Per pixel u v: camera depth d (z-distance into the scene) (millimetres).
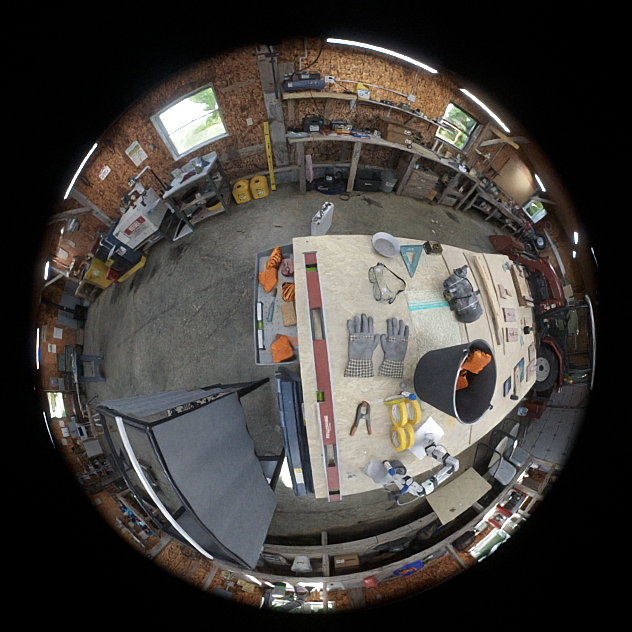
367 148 1501
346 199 1924
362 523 1086
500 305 624
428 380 479
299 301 662
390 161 1682
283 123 991
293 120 984
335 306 658
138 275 1808
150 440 212
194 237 1876
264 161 1612
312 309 647
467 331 623
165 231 1717
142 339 1589
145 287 1749
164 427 263
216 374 1526
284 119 946
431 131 831
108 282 1708
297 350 738
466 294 540
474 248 1866
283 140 1276
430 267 697
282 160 1633
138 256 1737
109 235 872
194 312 1653
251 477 554
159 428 244
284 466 1338
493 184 1070
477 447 1223
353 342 608
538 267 884
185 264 1786
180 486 194
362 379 605
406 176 1584
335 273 684
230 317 1642
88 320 1680
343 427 570
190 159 1059
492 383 339
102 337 1585
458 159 1110
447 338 625
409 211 1943
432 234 1865
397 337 607
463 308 567
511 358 580
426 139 1033
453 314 646
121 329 1619
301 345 631
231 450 529
